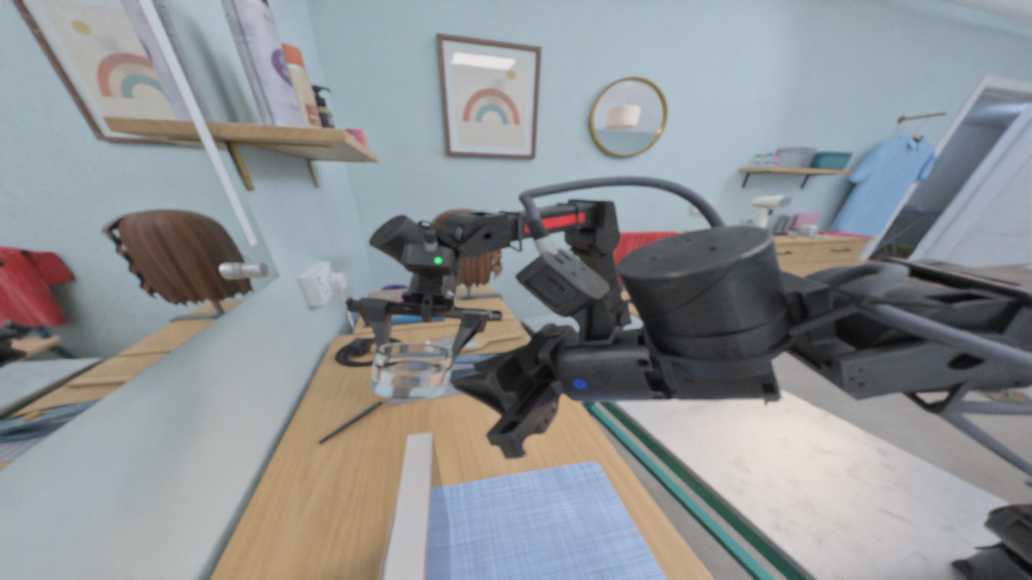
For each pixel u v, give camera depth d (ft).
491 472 1.396
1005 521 0.910
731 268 0.376
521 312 6.403
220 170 1.254
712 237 0.466
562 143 4.860
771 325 0.421
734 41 4.714
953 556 1.094
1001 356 0.333
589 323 0.633
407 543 0.600
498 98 4.290
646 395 0.567
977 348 0.339
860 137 6.248
